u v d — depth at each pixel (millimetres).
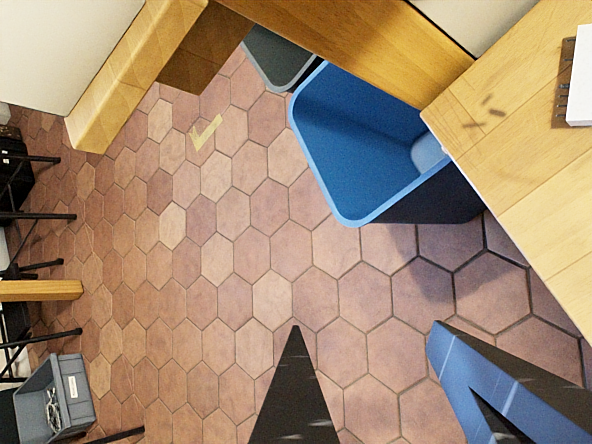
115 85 213
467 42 293
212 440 1574
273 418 88
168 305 1783
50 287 2072
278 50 1149
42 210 2509
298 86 968
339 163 958
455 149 304
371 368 1239
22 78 210
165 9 195
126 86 216
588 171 257
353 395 1264
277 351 1438
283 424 87
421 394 1150
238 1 205
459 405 126
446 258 1142
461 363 125
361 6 236
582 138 260
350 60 263
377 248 1260
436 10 260
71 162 2358
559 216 264
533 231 271
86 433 2050
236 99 1654
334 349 1314
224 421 1548
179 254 1769
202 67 279
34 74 210
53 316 2329
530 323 1016
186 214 1766
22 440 2123
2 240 2752
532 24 282
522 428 107
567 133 265
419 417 1148
